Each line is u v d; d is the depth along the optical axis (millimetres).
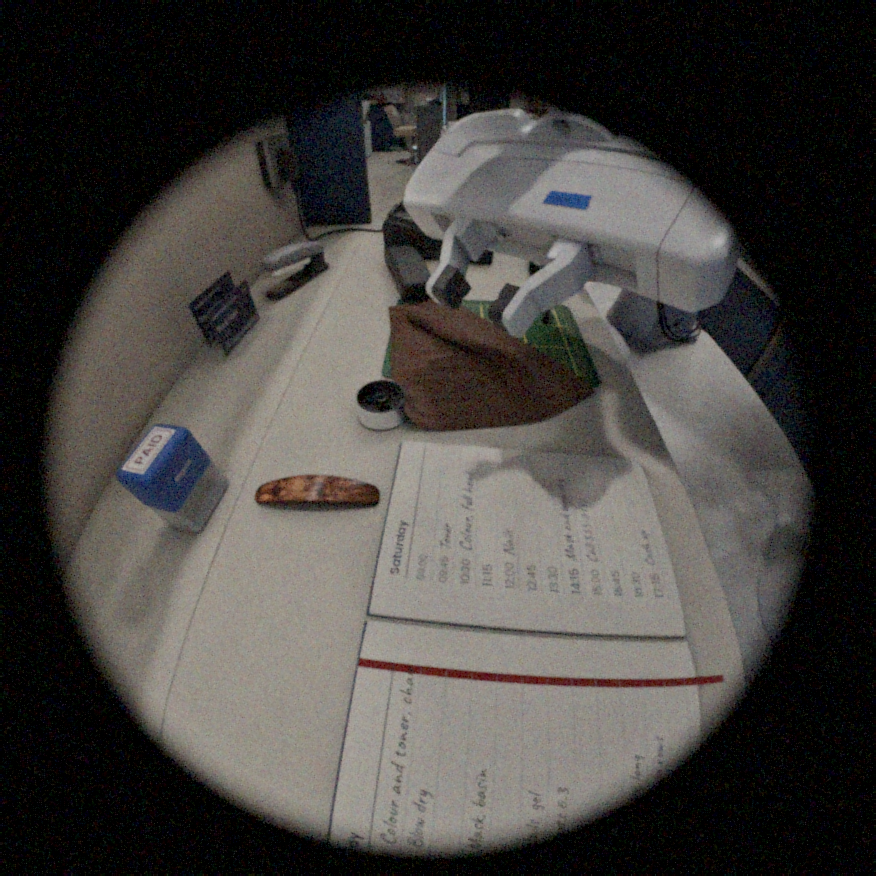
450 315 415
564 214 137
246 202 452
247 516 261
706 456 509
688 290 119
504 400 339
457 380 354
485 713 177
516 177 157
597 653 196
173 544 245
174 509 221
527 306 155
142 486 197
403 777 159
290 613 218
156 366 331
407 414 300
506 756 164
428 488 267
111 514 259
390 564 230
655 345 690
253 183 459
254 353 391
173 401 343
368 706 179
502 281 502
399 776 159
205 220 372
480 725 174
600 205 128
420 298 447
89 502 257
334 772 166
